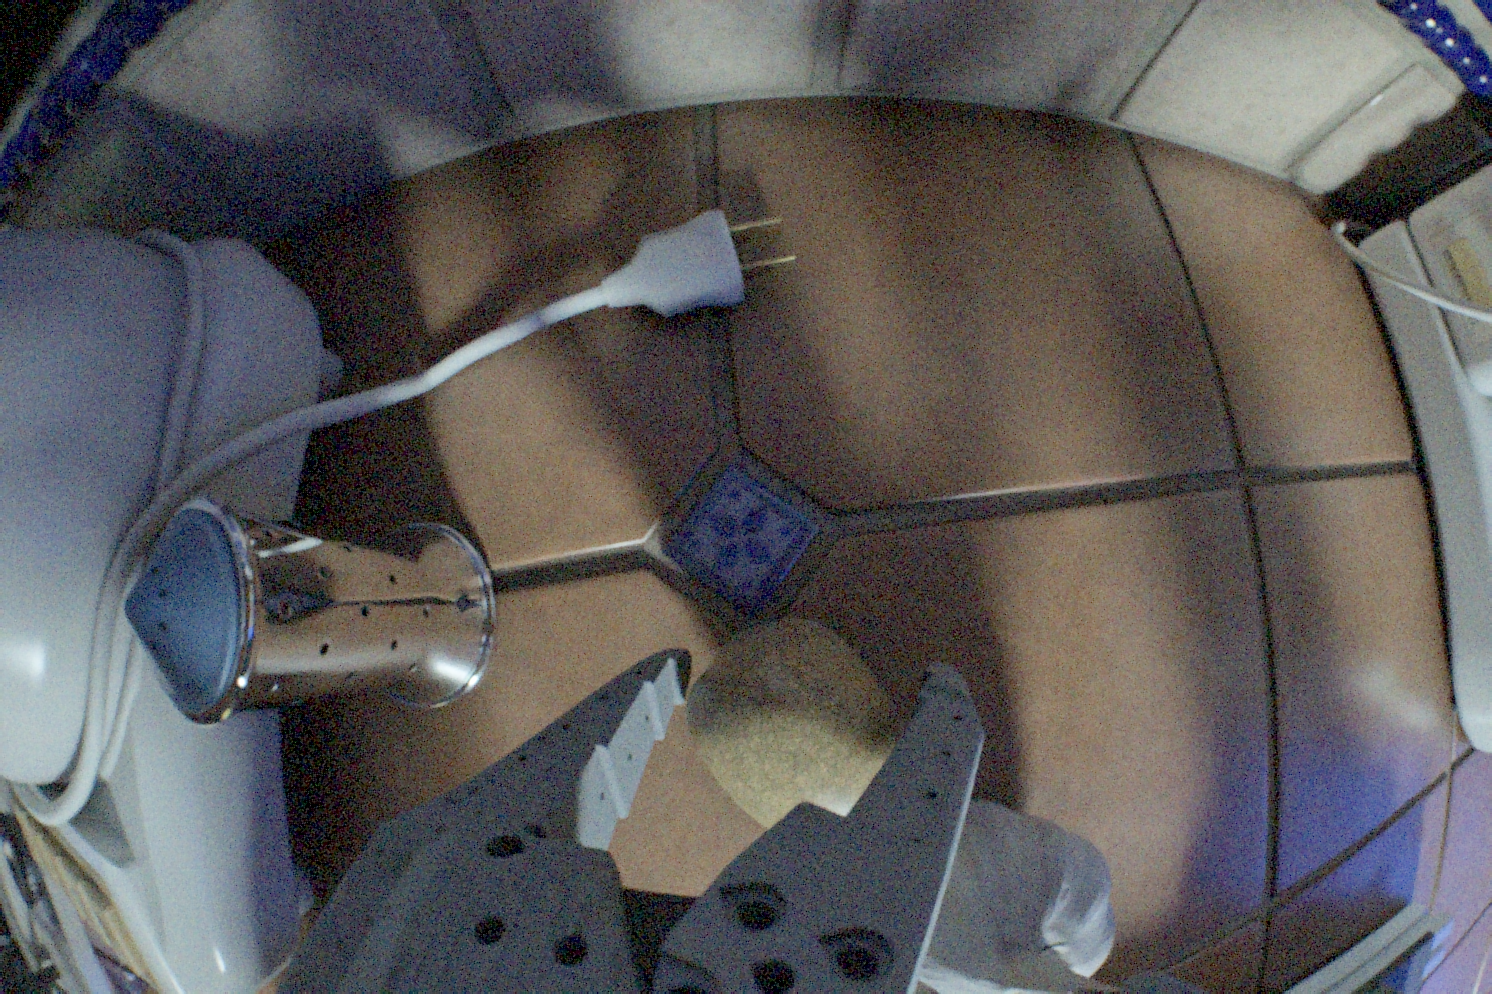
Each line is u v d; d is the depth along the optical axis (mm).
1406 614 183
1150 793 153
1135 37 121
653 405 137
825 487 143
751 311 142
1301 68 117
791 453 142
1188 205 174
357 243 121
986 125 160
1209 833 157
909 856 51
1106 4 108
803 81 141
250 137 66
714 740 95
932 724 90
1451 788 190
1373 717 175
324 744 113
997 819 117
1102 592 154
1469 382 155
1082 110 161
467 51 89
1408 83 100
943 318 151
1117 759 152
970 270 154
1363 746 173
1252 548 168
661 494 136
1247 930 159
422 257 126
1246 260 178
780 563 140
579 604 130
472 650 119
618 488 134
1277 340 176
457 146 122
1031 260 158
